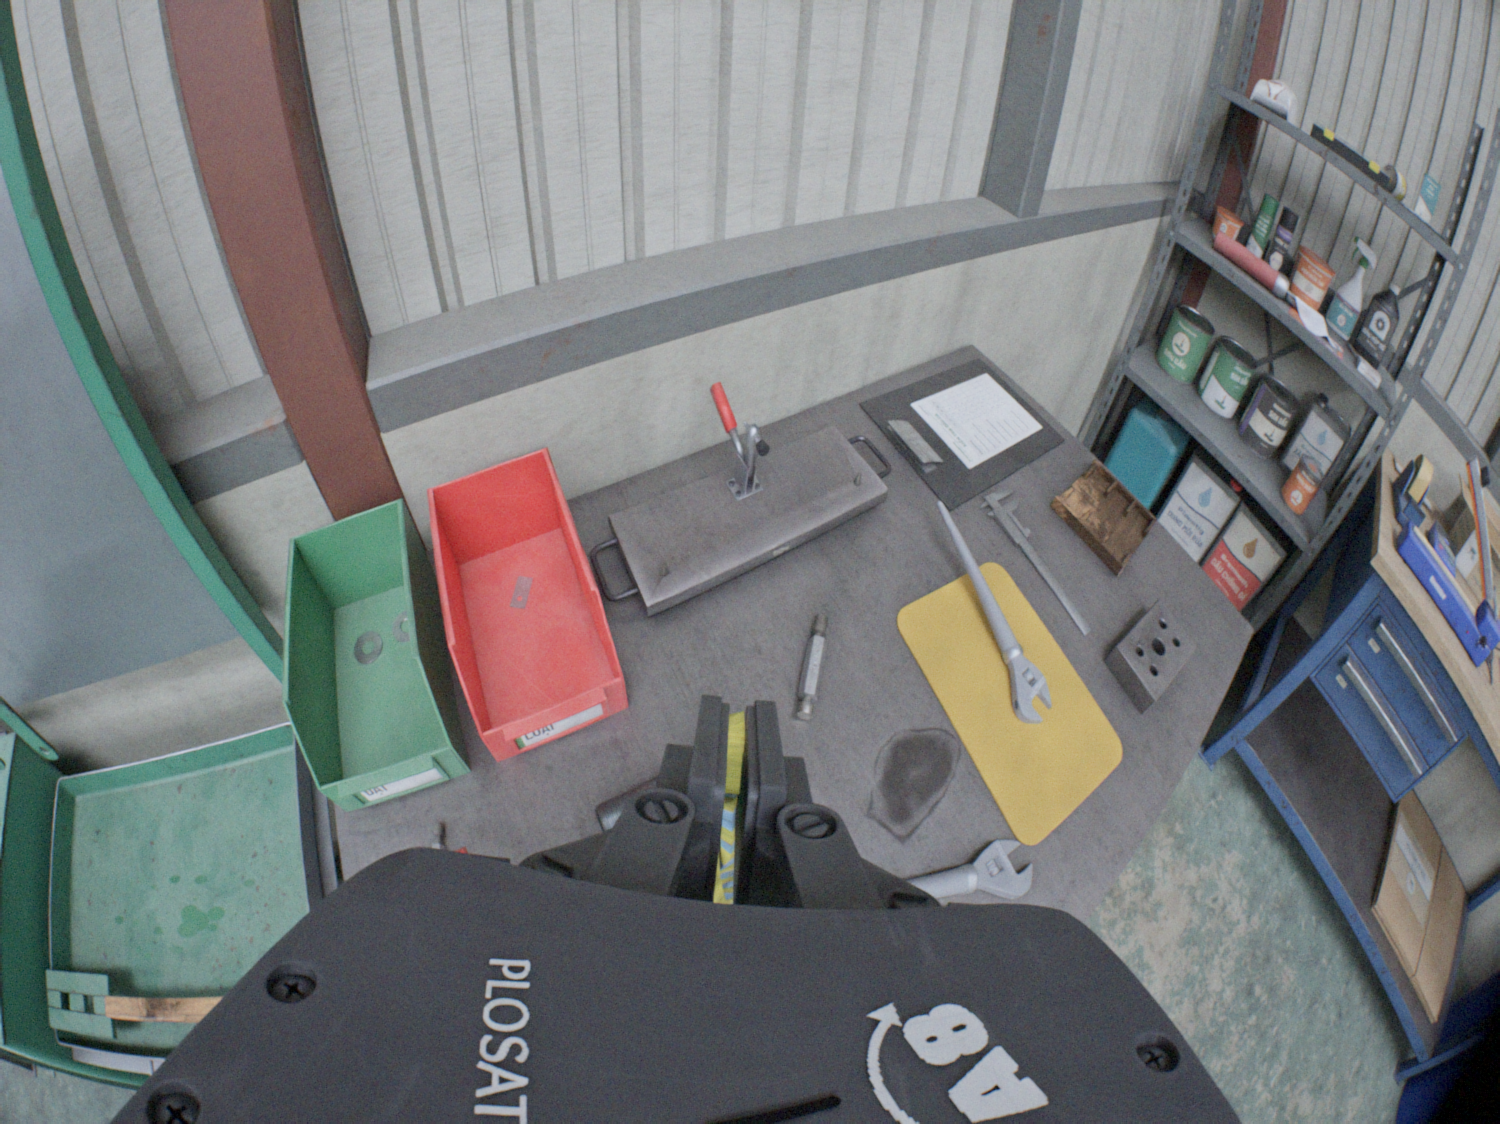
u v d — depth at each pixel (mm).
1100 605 613
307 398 505
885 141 818
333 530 540
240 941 386
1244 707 1040
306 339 476
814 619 613
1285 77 977
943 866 421
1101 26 902
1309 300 973
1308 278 958
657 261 723
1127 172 1253
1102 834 412
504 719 524
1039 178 892
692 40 604
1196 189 1447
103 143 333
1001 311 1054
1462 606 359
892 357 945
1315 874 695
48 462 309
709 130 699
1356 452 944
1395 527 619
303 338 473
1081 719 506
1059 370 1383
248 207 385
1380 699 555
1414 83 513
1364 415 911
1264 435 1169
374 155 507
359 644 563
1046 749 488
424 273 604
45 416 293
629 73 611
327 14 407
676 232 742
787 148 767
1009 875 394
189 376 512
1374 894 442
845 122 765
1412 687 464
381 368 557
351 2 413
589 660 579
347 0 410
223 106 330
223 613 510
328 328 483
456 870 53
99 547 380
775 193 778
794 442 785
